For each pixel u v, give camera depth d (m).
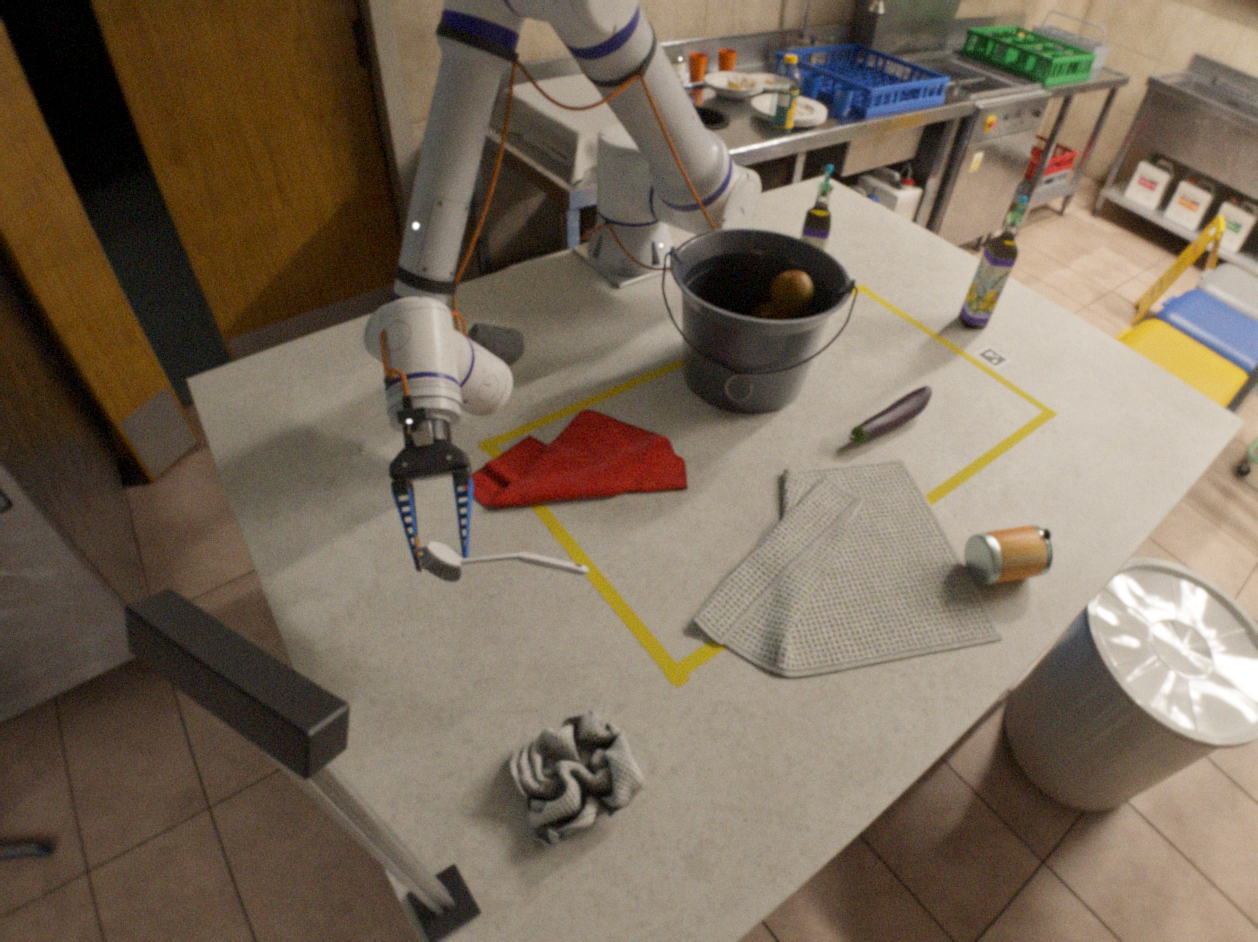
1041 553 0.973
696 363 1.224
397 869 0.529
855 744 0.840
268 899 1.371
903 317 1.508
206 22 1.665
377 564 0.989
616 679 0.887
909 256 1.707
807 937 1.389
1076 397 1.350
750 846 0.752
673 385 1.300
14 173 1.450
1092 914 1.414
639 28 0.894
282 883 1.397
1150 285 3.471
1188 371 1.899
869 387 1.328
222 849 1.434
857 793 0.797
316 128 2.031
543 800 0.770
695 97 2.410
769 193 1.911
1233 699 1.272
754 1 2.579
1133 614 1.415
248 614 1.856
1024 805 1.595
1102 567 1.049
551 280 1.533
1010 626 0.967
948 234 3.134
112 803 1.469
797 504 1.085
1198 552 2.182
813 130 2.211
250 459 1.117
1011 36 3.306
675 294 1.517
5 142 1.403
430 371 0.888
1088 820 1.567
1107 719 1.355
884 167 2.953
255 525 1.024
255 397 1.223
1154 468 1.217
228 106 1.836
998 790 1.621
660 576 1.002
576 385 1.286
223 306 2.194
